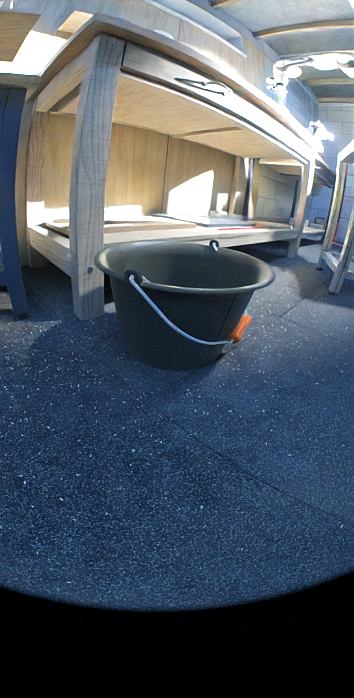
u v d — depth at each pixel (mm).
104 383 390
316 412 309
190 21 754
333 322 636
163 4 696
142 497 174
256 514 135
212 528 121
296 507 132
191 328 365
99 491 178
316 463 202
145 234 711
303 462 210
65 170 917
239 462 230
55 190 930
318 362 452
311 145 1077
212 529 119
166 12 661
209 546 91
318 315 683
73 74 416
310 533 78
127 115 790
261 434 279
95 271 567
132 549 88
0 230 459
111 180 1072
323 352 489
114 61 350
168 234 737
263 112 722
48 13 405
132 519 138
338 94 1843
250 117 688
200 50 950
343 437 239
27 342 479
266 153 1243
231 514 141
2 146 383
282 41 1099
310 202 2863
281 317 670
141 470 220
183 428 300
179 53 391
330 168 1638
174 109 698
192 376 424
